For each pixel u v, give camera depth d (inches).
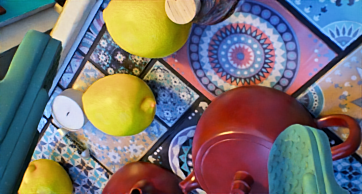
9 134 3.67
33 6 36.03
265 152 9.69
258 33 10.51
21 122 3.79
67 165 16.38
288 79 10.81
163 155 13.99
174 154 13.76
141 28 9.50
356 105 10.41
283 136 6.07
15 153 3.60
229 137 9.92
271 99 10.38
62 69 14.10
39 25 35.96
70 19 11.95
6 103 3.80
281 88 11.01
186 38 10.11
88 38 12.79
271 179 6.00
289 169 5.63
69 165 16.33
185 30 9.88
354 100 10.37
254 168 9.99
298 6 9.78
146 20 9.40
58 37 12.47
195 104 12.46
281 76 10.84
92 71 13.39
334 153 9.05
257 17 10.31
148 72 12.54
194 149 10.84
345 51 9.91
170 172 14.09
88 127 14.79
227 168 10.34
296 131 5.78
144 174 13.68
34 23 35.74
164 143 13.70
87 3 11.53
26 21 35.31
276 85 11.03
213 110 10.83
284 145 5.94
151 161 14.37
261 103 10.22
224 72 11.47
